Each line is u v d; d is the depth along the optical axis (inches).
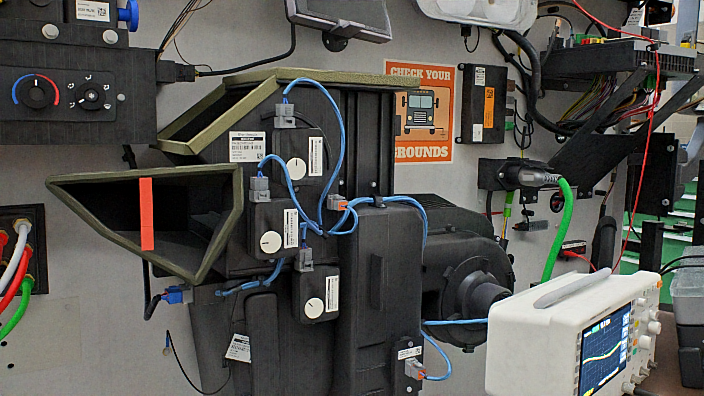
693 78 48.23
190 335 38.66
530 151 54.45
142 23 34.76
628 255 121.08
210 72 34.68
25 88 27.08
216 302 30.18
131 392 37.00
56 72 28.34
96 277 35.05
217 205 37.98
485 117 49.21
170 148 30.31
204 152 28.41
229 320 30.58
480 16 42.85
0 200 31.89
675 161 56.52
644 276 32.94
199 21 36.56
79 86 28.52
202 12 36.59
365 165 35.48
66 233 33.87
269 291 31.38
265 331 31.28
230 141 29.04
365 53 43.43
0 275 28.67
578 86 56.90
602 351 27.63
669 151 56.60
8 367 33.72
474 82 48.08
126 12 31.32
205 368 36.63
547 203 56.64
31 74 27.77
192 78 34.13
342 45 41.91
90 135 29.67
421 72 46.41
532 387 27.13
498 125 50.14
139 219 30.40
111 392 36.32
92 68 29.35
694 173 61.73
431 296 39.83
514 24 44.52
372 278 32.45
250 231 29.06
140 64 30.56
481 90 48.61
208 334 34.18
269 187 30.50
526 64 52.80
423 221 34.54
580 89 57.12
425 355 50.31
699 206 56.29
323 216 32.48
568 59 49.12
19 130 27.95
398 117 36.58
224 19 37.40
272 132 30.22
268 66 39.40
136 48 30.22
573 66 48.73
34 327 33.47
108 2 30.06
